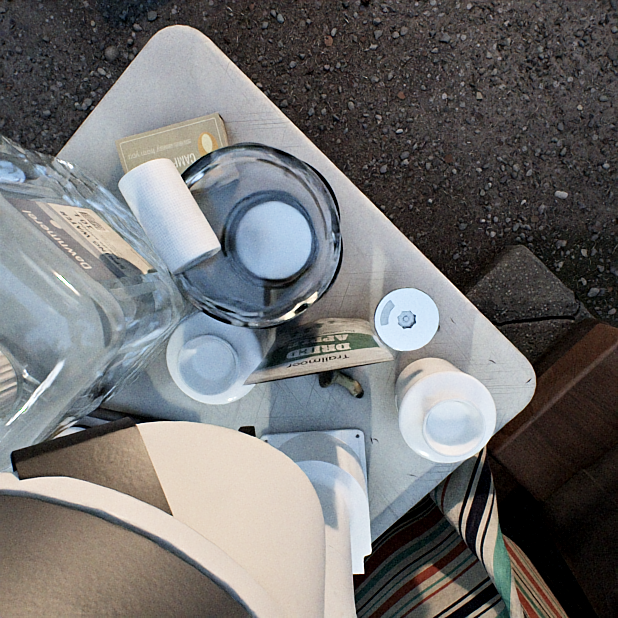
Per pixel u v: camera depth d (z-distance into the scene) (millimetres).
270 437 539
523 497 1012
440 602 549
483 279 1184
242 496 75
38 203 323
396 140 1211
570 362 743
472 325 513
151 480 53
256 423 543
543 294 1178
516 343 1201
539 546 1299
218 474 78
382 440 541
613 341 697
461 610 517
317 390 533
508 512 1020
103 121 490
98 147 495
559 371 749
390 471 547
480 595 515
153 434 89
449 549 615
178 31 472
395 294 445
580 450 721
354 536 480
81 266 298
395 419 536
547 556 1303
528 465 728
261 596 51
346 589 339
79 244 322
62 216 338
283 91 1199
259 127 485
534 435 719
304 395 535
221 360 439
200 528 63
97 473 52
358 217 497
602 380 700
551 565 1308
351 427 539
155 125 489
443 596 554
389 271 506
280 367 378
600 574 559
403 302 446
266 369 381
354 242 502
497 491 1013
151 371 537
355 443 536
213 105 483
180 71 478
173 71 479
